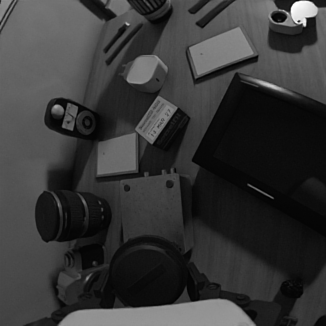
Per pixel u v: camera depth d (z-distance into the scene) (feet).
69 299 0.754
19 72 0.908
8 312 0.744
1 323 0.683
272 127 0.648
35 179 1.042
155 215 0.786
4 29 0.768
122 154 1.059
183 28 1.030
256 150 0.665
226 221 0.772
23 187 0.968
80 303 0.327
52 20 1.044
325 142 0.553
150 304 0.417
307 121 0.590
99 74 1.317
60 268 1.139
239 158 0.690
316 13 0.619
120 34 1.286
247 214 0.737
